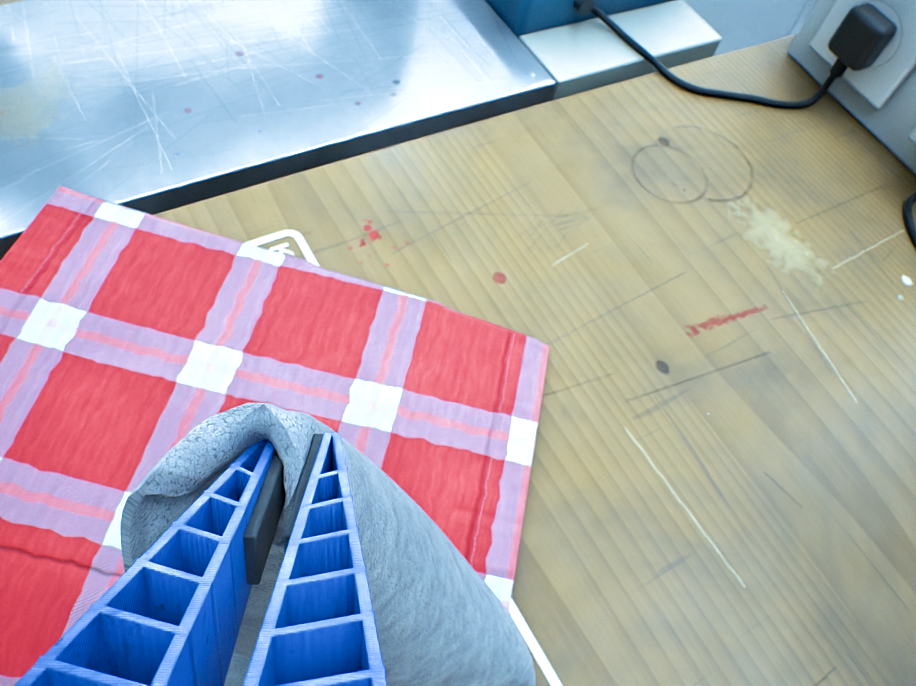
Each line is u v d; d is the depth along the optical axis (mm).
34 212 442
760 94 618
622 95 587
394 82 552
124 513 122
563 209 512
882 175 588
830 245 536
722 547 399
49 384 382
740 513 412
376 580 199
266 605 177
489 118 577
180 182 471
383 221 481
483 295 462
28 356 388
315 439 140
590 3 608
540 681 349
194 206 463
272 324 421
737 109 602
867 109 608
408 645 239
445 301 455
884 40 551
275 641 87
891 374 482
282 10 576
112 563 341
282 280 438
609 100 581
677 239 514
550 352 448
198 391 393
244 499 116
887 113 595
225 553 102
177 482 124
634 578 383
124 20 543
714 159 565
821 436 447
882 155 602
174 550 107
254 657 83
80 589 333
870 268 530
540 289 472
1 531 341
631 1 644
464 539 374
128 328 406
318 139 510
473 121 570
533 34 611
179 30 546
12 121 476
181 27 548
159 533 132
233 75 530
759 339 479
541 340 452
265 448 134
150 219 446
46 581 332
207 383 396
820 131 605
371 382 412
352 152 528
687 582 386
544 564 379
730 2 1473
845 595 396
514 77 577
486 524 380
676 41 638
